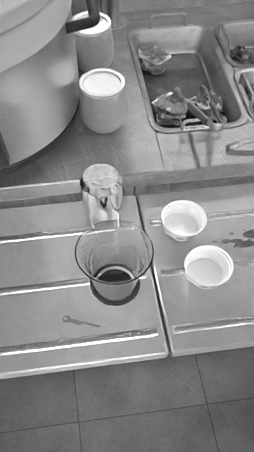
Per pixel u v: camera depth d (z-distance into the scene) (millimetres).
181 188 833
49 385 1445
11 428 1378
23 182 773
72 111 781
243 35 1031
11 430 1375
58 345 674
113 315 701
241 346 691
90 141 823
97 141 823
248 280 733
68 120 777
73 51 718
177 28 995
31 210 805
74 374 1464
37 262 750
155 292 723
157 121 921
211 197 820
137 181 801
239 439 1362
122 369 1472
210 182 841
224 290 723
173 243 769
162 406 1412
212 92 927
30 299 715
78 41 844
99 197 685
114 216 743
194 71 1012
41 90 658
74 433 1371
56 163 795
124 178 787
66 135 830
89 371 1469
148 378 1457
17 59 579
